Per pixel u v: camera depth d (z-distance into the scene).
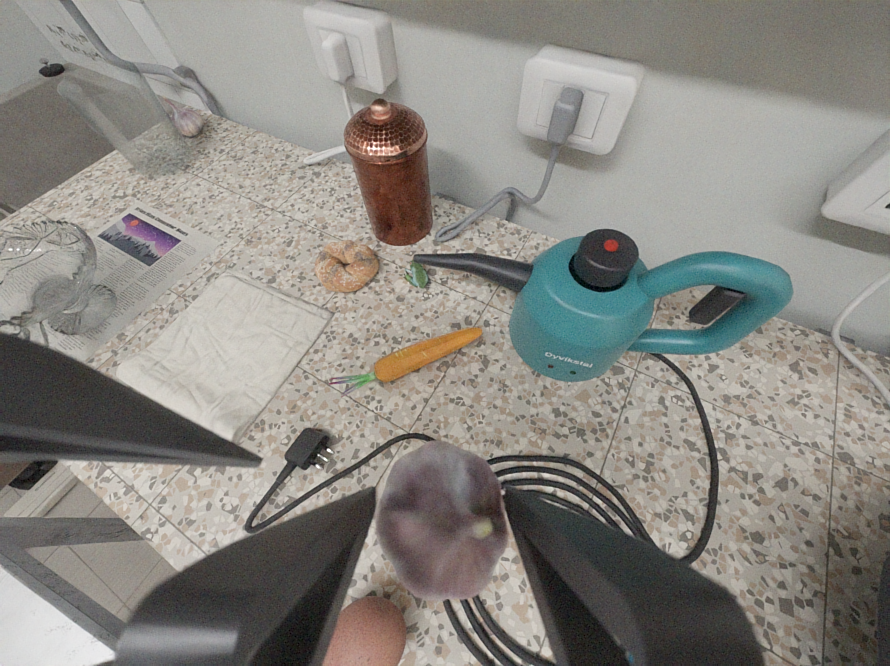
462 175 0.568
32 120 0.914
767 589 0.307
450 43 0.420
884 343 0.437
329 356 0.439
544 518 0.096
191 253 0.535
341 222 0.555
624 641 0.060
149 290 0.503
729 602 0.059
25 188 0.951
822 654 0.286
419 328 0.453
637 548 0.077
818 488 0.343
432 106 0.498
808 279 0.422
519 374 0.415
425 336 0.447
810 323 0.465
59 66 0.919
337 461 0.376
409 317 0.462
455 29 0.405
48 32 0.883
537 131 0.407
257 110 0.710
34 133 0.925
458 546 0.121
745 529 0.329
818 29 0.275
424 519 0.123
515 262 0.353
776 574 0.312
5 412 0.073
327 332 0.456
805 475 0.350
